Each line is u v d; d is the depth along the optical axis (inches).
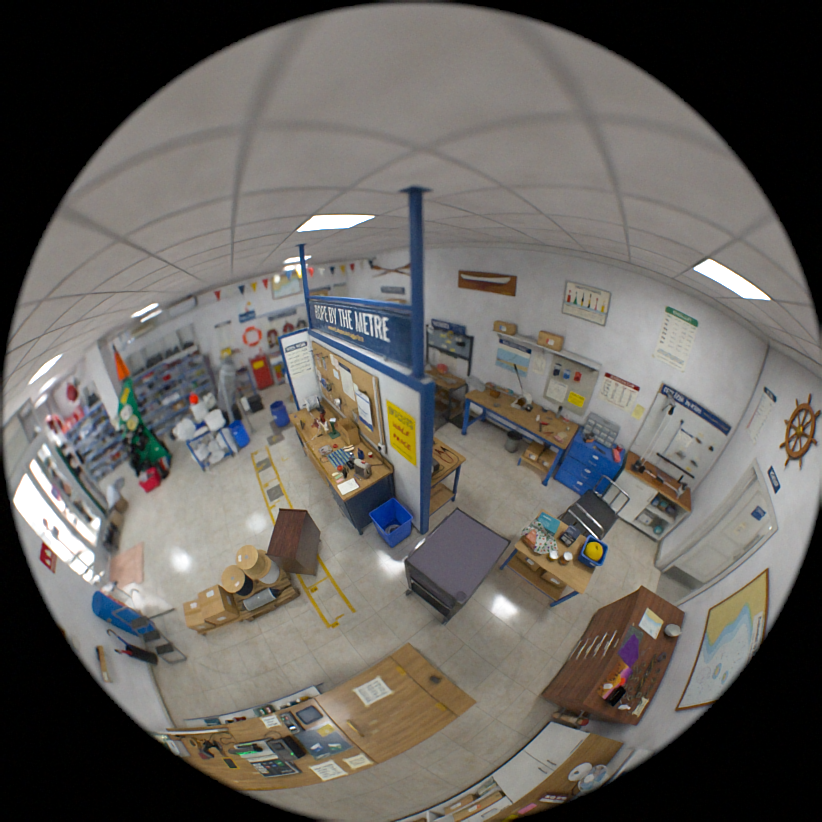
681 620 22.93
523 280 116.40
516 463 147.37
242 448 160.33
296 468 146.02
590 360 105.93
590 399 114.06
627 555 80.89
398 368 69.68
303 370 133.34
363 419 97.29
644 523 89.17
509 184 28.66
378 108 9.16
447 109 9.46
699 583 39.37
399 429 82.67
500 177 26.24
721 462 47.52
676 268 35.34
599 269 80.04
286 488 131.71
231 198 20.58
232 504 116.73
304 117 8.20
